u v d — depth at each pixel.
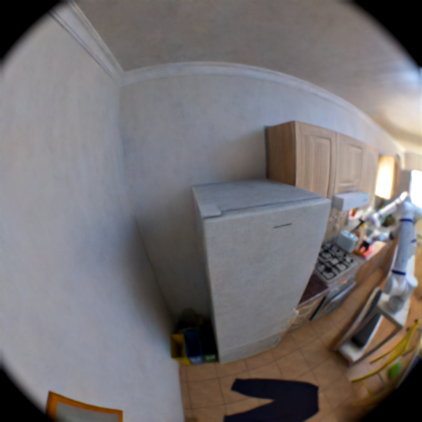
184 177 1.019
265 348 1.075
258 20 0.269
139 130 0.849
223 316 0.653
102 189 0.603
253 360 1.082
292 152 0.768
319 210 0.520
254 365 1.021
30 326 0.099
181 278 1.330
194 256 1.262
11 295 0.085
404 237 0.427
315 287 0.983
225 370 1.017
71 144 0.359
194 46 0.508
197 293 1.440
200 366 1.084
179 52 0.551
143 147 0.896
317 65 0.514
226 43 0.487
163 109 0.826
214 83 0.805
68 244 0.337
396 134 0.932
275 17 0.221
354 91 0.615
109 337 0.381
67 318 0.232
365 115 0.961
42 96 0.156
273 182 0.910
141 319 0.727
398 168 1.091
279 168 0.940
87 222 0.463
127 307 0.619
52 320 0.176
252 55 0.591
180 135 0.912
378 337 0.573
